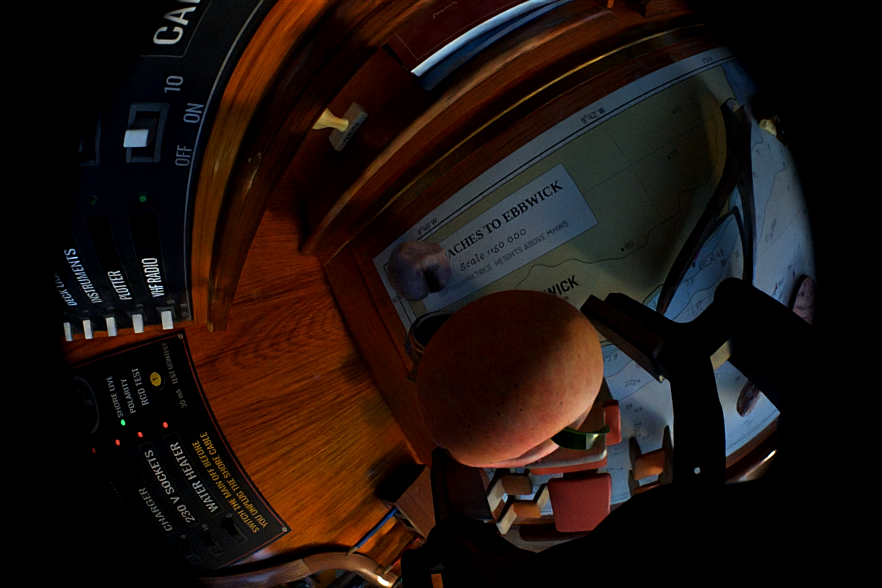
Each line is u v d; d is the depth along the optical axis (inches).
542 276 7.50
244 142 2.33
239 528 3.77
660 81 3.66
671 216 4.90
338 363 11.60
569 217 6.72
